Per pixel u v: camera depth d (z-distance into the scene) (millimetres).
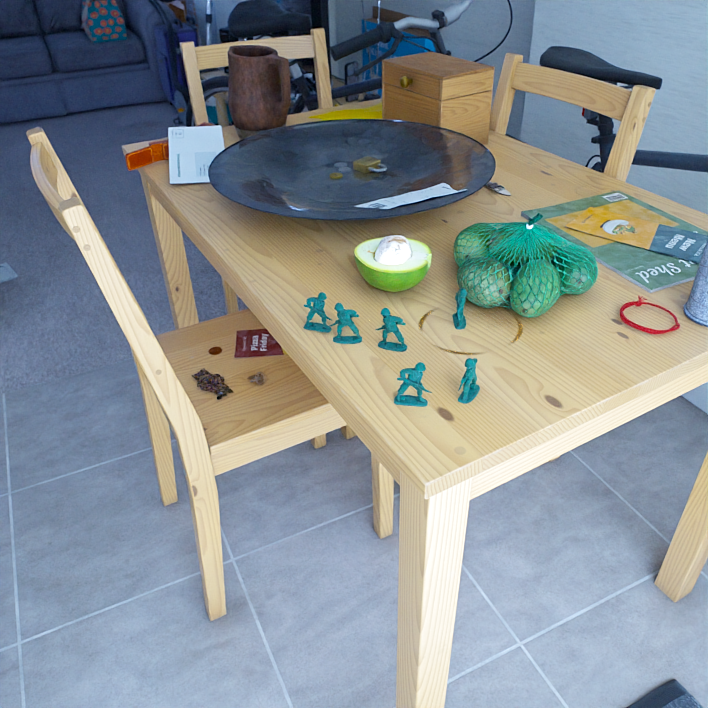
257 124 1410
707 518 1166
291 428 1149
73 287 2435
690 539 1217
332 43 3737
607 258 938
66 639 1279
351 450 1690
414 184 1109
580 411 678
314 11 2428
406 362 755
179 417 1005
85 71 4266
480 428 661
